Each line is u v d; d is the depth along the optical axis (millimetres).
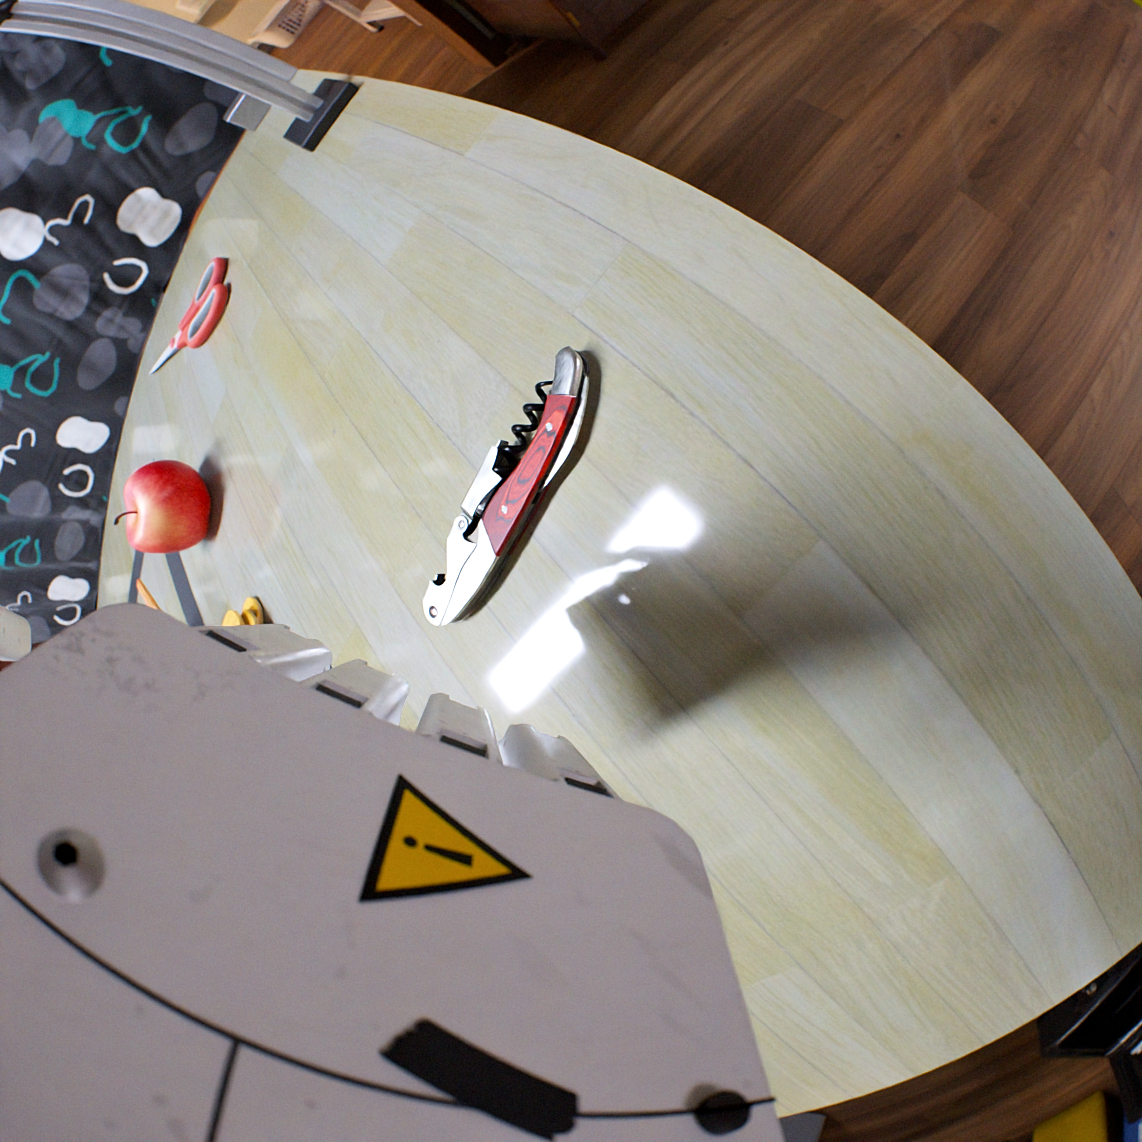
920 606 126
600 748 178
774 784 149
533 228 180
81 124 196
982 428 114
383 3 1132
